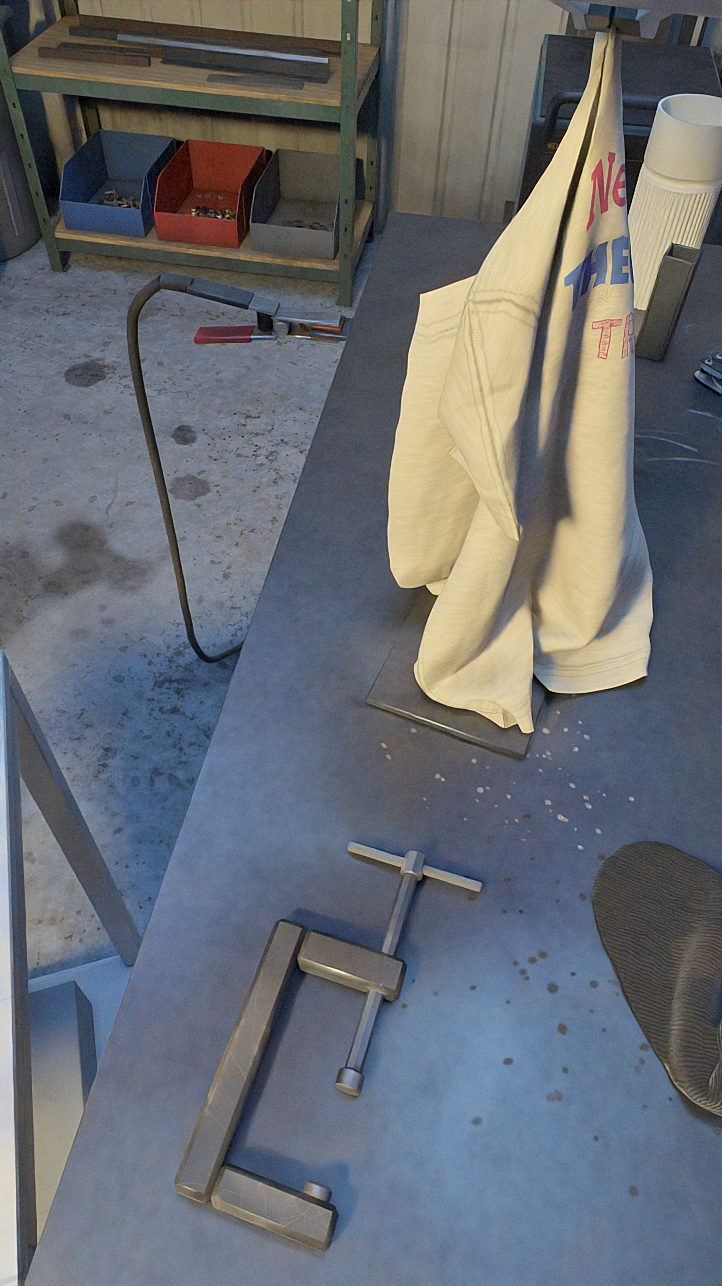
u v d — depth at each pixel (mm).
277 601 626
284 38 2373
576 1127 413
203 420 2193
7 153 2508
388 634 609
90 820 1464
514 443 412
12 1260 430
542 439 439
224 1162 395
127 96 2234
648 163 822
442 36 2426
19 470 2046
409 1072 426
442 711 558
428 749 548
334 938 455
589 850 506
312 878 490
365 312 889
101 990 1143
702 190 813
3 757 613
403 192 2766
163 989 448
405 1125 411
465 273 947
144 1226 384
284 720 559
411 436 495
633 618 611
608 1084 426
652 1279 377
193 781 1517
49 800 809
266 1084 421
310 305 2571
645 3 282
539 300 380
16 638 1715
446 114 2582
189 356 2378
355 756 543
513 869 497
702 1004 426
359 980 441
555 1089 423
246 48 2325
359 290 2636
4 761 611
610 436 462
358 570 649
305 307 2563
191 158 2710
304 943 453
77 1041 1010
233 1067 413
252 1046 419
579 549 520
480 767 540
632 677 581
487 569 487
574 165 355
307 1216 376
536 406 425
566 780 536
